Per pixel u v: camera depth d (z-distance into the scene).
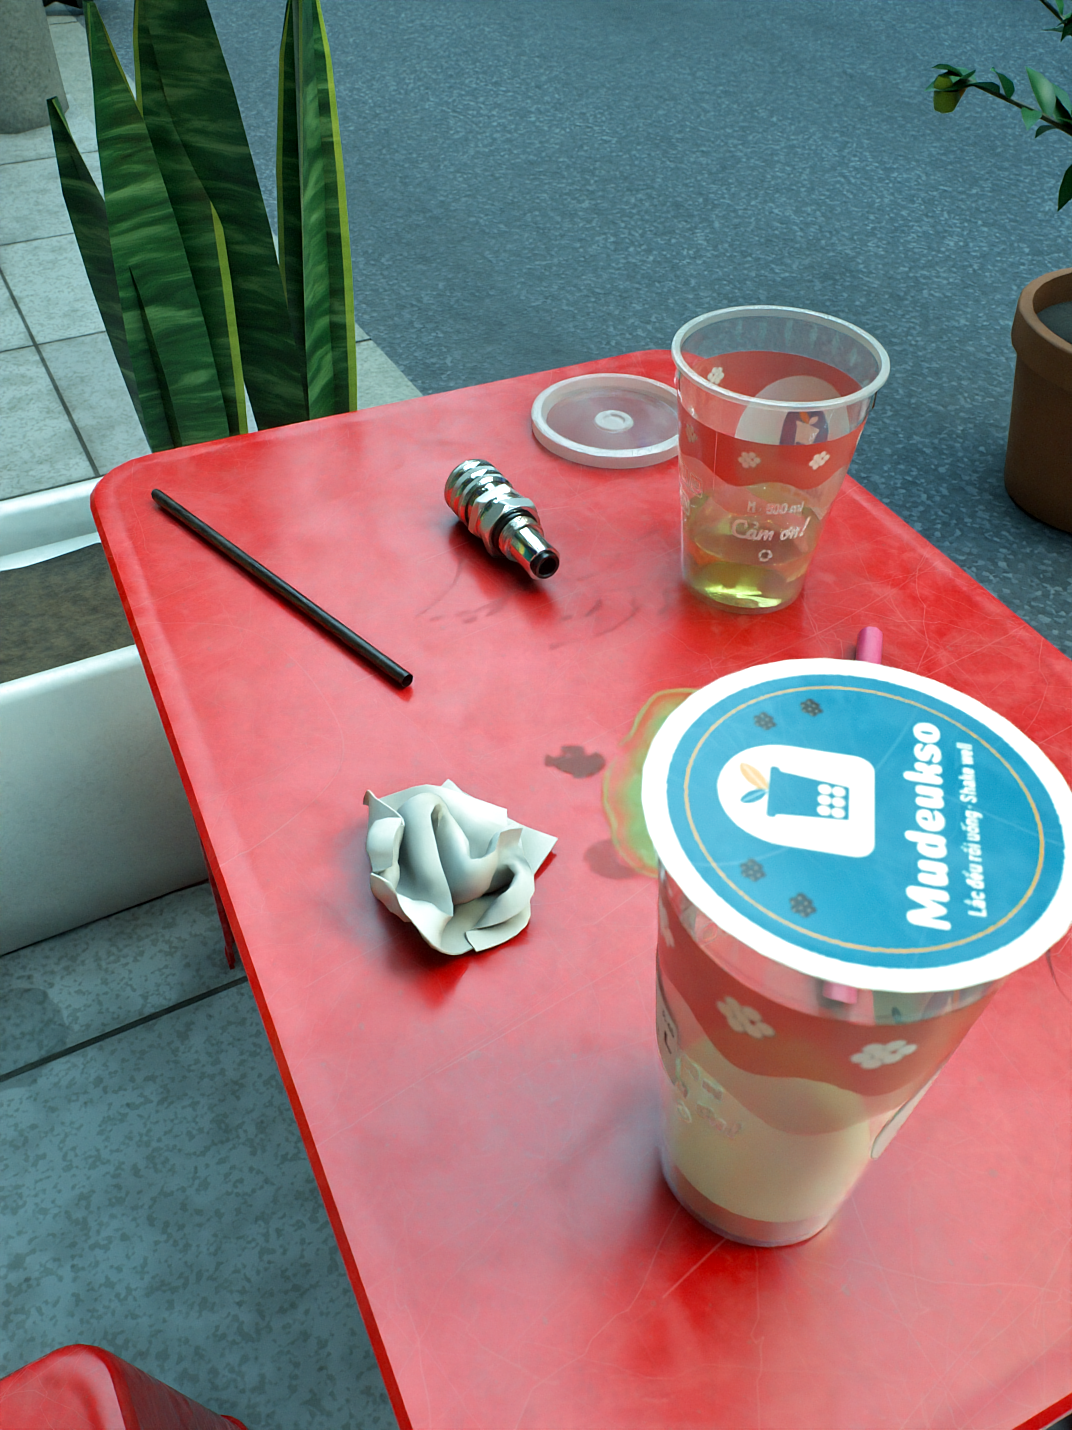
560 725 0.513
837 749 0.272
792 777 0.265
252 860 0.455
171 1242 0.787
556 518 0.629
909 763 0.269
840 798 0.260
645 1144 0.374
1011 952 0.231
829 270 1.961
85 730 0.831
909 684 0.288
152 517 0.623
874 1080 0.263
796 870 0.245
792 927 0.235
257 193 0.784
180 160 0.779
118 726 0.843
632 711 0.520
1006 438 1.572
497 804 0.479
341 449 0.676
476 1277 0.344
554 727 0.512
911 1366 0.328
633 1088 0.388
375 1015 0.406
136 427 1.554
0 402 1.596
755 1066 0.269
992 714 0.280
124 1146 0.835
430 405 0.714
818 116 2.555
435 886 0.421
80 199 0.763
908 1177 0.368
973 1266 0.348
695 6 3.238
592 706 0.522
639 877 0.452
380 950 0.426
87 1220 0.797
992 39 3.040
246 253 0.824
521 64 2.803
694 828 0.253
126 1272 0.772
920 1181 0.367
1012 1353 0.331
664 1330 0.334
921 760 0.269
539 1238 0.352
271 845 0.461
